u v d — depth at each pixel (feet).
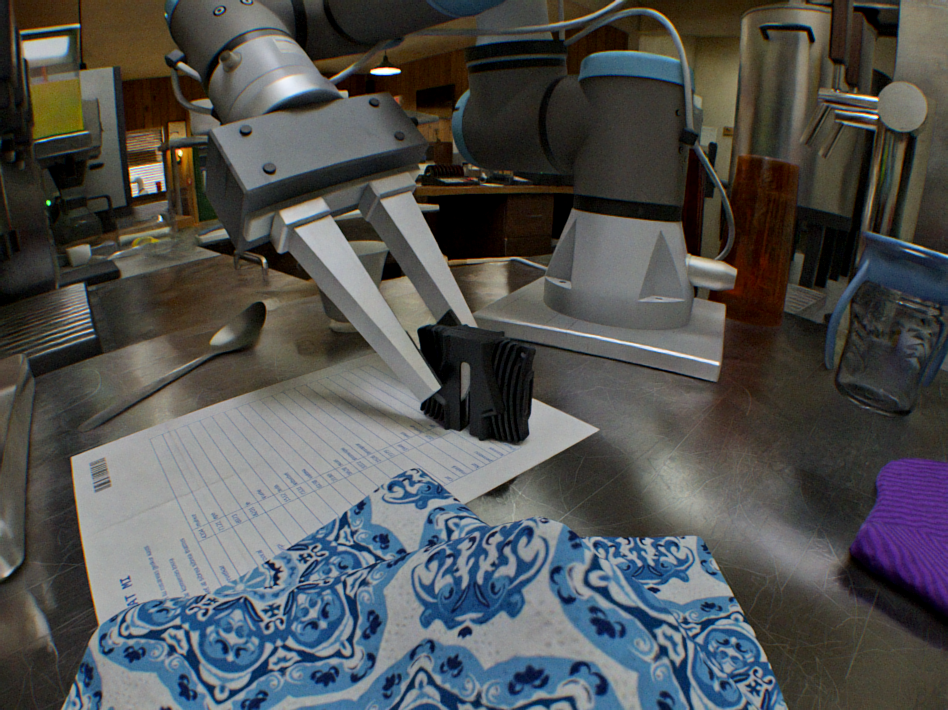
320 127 0.719
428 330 0.787
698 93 14.206
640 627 0.302
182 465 0.728
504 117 1.224
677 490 0.707
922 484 0.697
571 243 1.245
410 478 0.623
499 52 1.114
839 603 0.505
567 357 1.142
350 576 0.455
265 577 0.528
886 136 1.410
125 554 0.548
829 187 2.179
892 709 0.373
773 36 1.930
